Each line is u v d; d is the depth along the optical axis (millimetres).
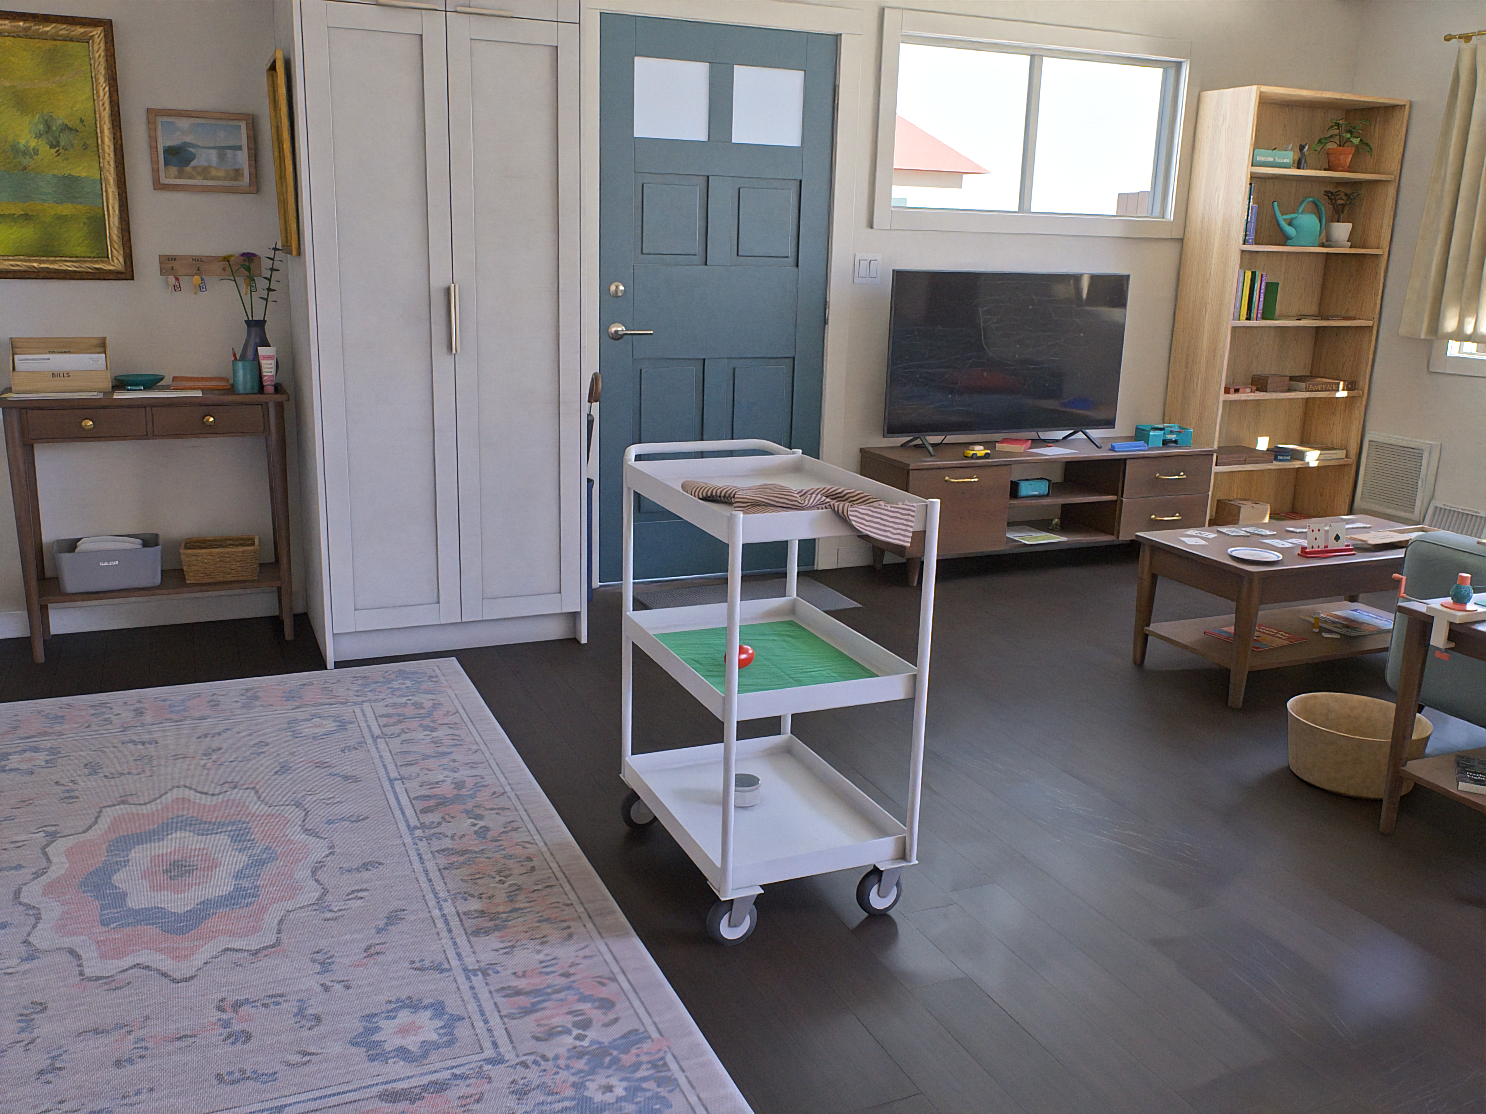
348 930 2439
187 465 4189
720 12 4517
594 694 3736
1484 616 2749
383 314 3713
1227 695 3875
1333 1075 2098
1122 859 2818
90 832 2800
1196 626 4120
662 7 4433
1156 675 4038
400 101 3596
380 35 3536
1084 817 3020
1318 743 3174
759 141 4719
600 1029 2158
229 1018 2159
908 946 2447
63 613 4134
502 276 3822
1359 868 2807
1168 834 2945
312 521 3992
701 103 4600
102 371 3865
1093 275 5190
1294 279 5833
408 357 3769
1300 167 5385
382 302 3704
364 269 3663
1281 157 5325
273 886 2594
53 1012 2163
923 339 4948
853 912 2565
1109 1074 2085
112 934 2403
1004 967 2385
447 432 3859
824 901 2605
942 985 2322
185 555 4011
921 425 5035
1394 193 5532
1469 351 5400
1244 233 5308
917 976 2348
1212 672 4082
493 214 3769
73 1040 2090
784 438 5040
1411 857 2865
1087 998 2294
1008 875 2733
